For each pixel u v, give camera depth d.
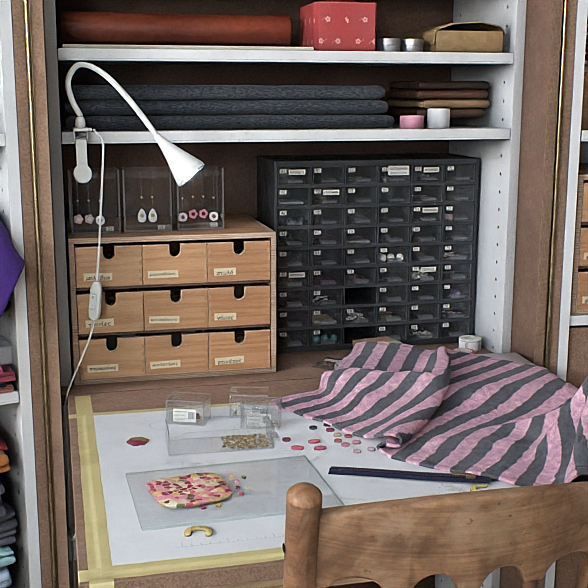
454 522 0.903
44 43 1.433
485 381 1.554
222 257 1.648
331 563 0.911
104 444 1.355
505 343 1.803
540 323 1.710
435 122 1.703
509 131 1.727
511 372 1.606
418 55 1.662
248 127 1.657
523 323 1.753
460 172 1.922
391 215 1.940
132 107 1.515
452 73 1.966
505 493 0.908
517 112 1.721
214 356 1.678
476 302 1.903
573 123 1.649
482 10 1.818
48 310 1.508
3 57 1.413
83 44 1.539
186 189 1.893
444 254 1.901
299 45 1.890
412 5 1.927
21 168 1.453
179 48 1.573
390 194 1.940
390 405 1.468
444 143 1.997
